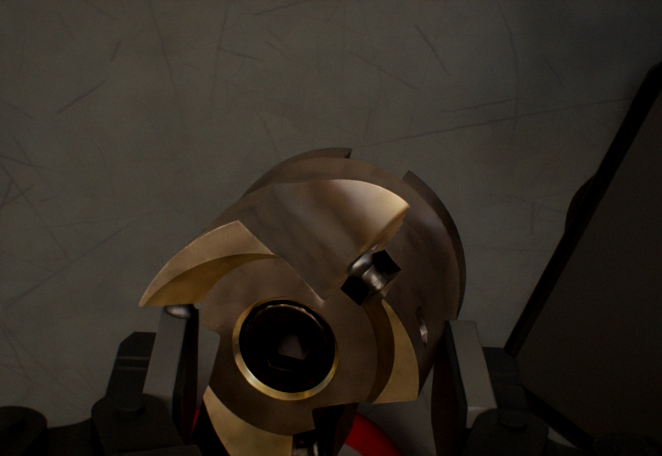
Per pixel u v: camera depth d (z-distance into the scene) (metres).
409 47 0.386
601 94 0.400
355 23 0.380
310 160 0.270
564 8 0.377
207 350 0.479
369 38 0.384
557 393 0.383
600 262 0.353
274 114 0.403
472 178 0.423
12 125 0.404
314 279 0.241
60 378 0.489
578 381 0.376
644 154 0.330
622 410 0.371
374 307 0.230
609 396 0.372
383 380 0.237
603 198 0.343
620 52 0.389
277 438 0.247
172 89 0.395
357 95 0.398
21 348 0.477
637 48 0.388
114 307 0.462
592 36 0.384
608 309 0.358
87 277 0.451
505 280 0.456
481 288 0.459
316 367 0.243
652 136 0.326
